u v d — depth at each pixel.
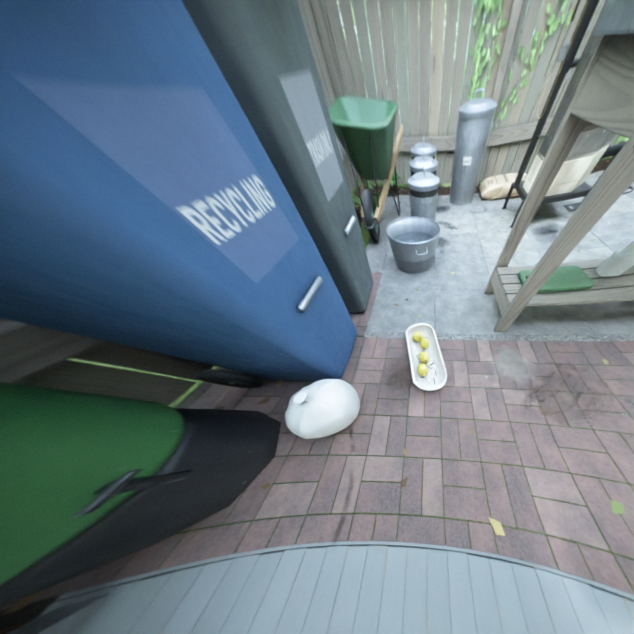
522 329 1.180
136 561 0.667
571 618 0.578
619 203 2.086
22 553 0.430
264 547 0.644
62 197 0.289
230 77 0.547
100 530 0.504
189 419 0.613
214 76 0.448
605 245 1.698
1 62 0.282
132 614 0.621
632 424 0.846
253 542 0.653
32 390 0.456
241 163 0.461
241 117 0.481
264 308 0.480
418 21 2.113
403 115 2.421
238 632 0.581
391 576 0.597
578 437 0.808
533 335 1.149
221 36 0.515
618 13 0.633
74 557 0.499
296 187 0.675
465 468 0.735
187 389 0.926
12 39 0.290
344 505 0.680
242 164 0.463
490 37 2.153
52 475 0.418
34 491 0.410
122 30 0.356
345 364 0.979
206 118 0.419
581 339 1.121
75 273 0.364
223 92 0.457
